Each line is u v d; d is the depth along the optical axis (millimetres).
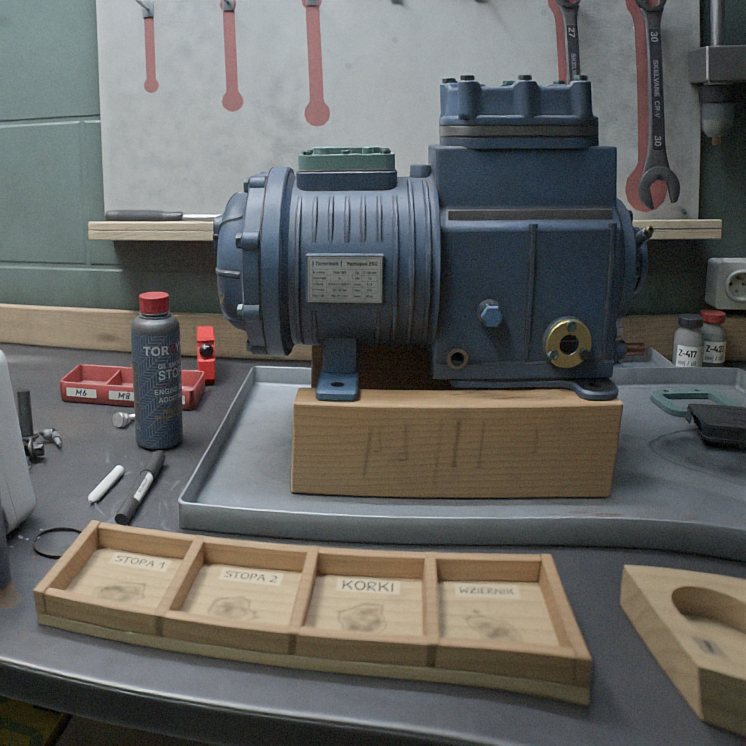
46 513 654
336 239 662
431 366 670
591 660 349
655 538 481
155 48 1118
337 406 641
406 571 486
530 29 933
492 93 631
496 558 462
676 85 867
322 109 1047
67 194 1212
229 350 1123
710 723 345
